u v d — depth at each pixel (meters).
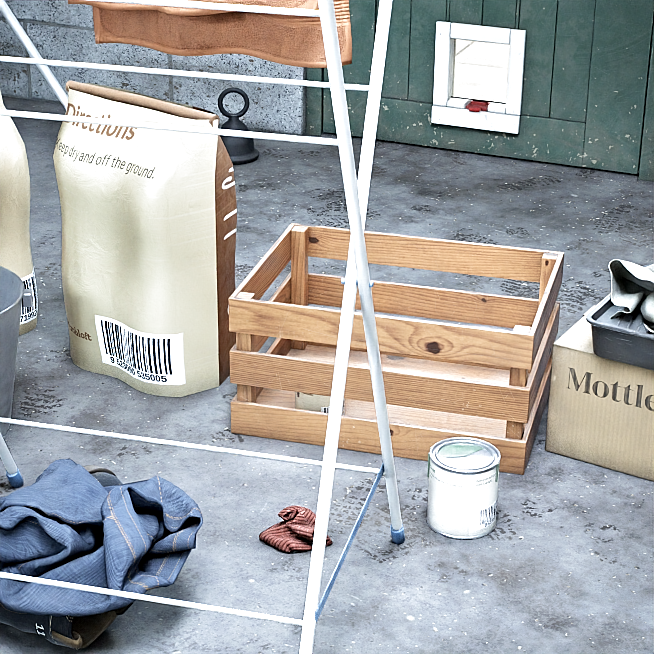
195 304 2.690
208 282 2.688
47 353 2.901
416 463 2.540
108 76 4.258
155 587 2.027
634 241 3.445
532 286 3.210
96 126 2.669
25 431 2.626
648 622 2.146
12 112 1.769
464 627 2.132
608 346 2.427
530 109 3.863
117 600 1.994
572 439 2.543
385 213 3.591
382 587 2.217
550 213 3.600
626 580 2.239
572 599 2.194
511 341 2.416
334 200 3.667
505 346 2.422
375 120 1.871
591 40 3.736
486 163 3.922
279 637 2.107
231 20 2.093
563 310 3.101
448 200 3.673
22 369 2.840
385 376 2.502
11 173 2.843
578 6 3.716
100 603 1.996
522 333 2.409
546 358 2.636
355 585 2.221
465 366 2.842
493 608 2.173
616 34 3.701
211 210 2.637
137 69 1.941
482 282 3.227
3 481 2.476
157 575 2.037
